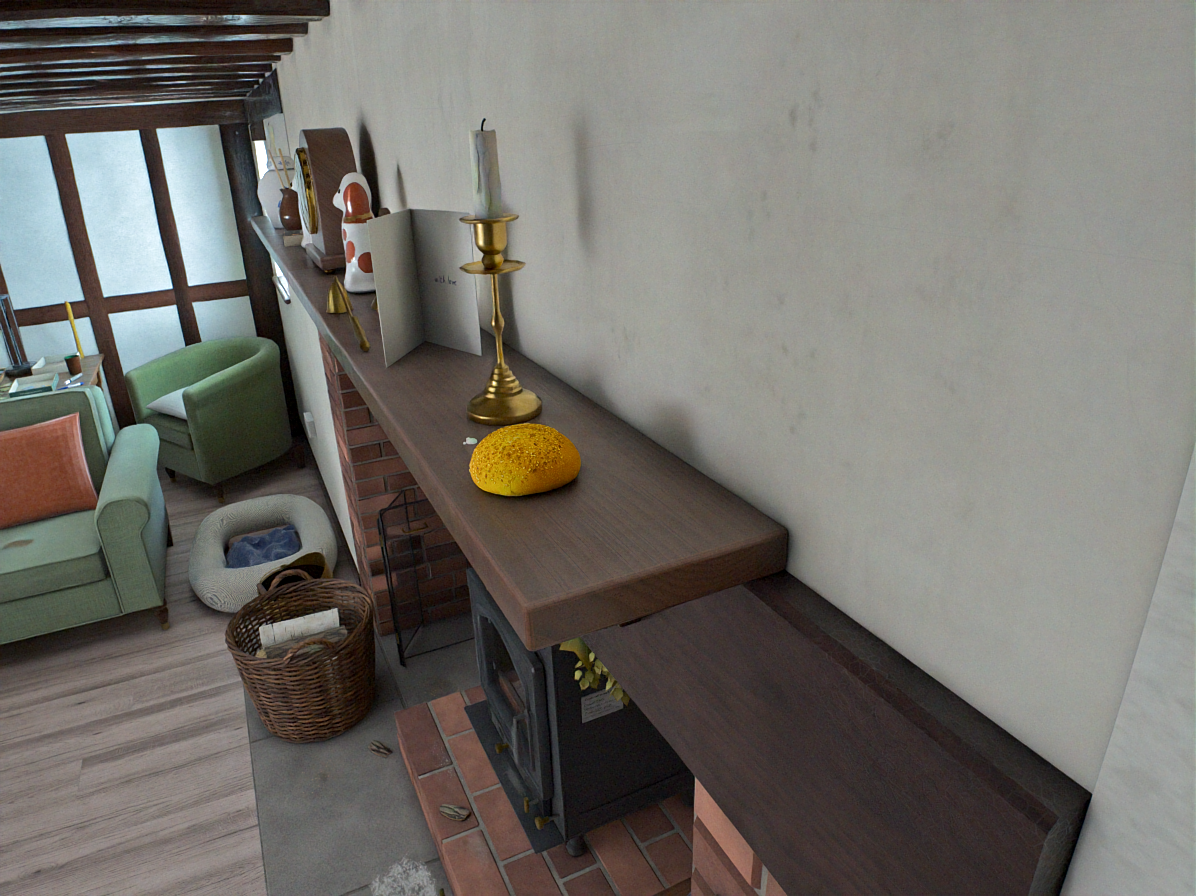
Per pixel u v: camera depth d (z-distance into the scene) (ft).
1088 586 0.976
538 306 2.547
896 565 1.289
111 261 14.143
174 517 13.289
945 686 1.237
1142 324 0.853
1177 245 0.802
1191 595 0.845
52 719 8.614
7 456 9.897
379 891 6.539
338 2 4.593
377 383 2.506
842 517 1.391
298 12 4.805
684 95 1.573
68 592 9.361
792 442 1.481
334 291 3.474
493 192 1.961
